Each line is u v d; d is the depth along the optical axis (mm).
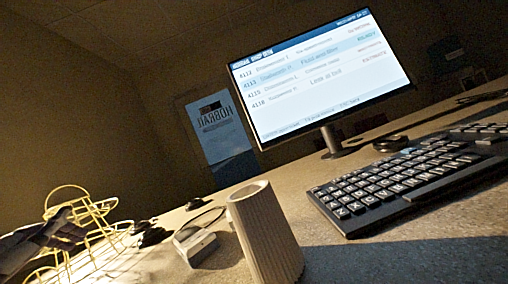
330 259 184
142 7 1492
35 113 1061
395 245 169
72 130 1237
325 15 2225
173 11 1644
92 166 1273
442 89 2093
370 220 205
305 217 283
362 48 515
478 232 150
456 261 135
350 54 515
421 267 141
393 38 2223
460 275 125
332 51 519
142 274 314
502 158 212
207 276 236
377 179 272
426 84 2227
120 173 1485
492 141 253
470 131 306
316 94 505
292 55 525
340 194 272
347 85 503
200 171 2240
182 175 2255
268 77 521
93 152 1324
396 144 384
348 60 513
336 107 497
